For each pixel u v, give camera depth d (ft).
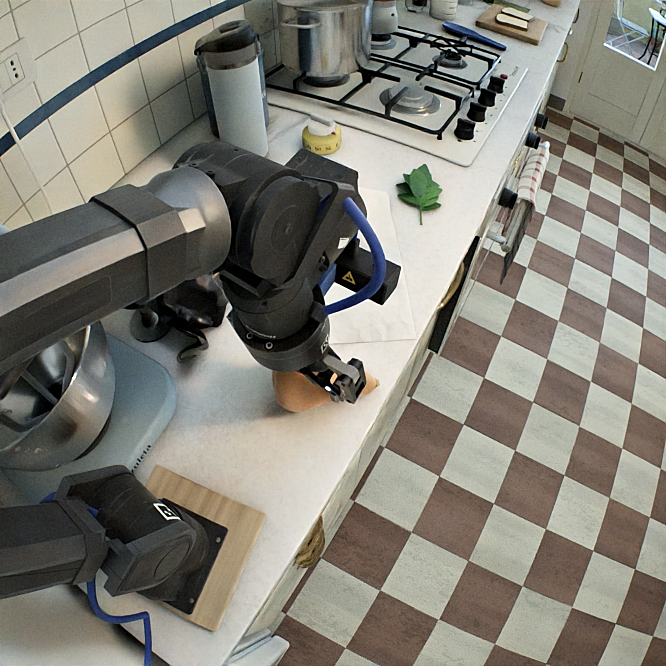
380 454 4.644
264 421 1.680
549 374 5.106
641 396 4.908
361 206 1.047
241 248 0.733
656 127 7.440
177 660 1.205
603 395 4.937
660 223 6.675
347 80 3.008
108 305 0.543
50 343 0.481
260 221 0.687
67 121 1.922
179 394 1.737
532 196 3.203
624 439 4.625
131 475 1.094
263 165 0.716
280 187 0.696
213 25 2.446
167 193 0.616
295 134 2.663
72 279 0.471
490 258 6.075
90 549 0.763
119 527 0.948
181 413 1.694
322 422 1.678
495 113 2.817
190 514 1.426
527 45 3.736
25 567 0.593
